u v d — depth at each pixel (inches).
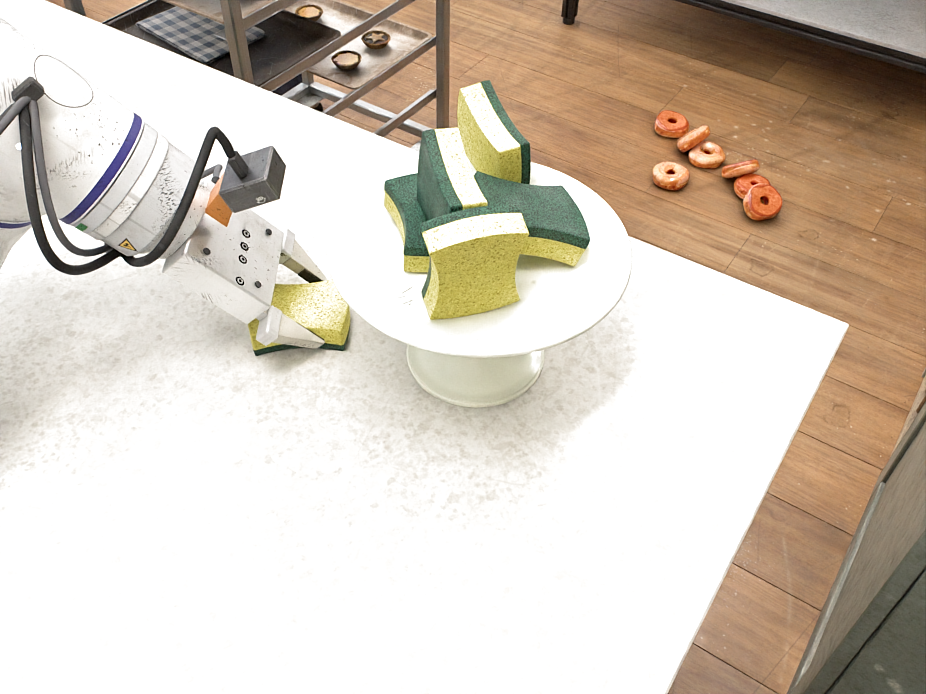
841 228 88.42
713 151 95.02
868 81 107.73
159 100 42.18
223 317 32.38
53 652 23.71
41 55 24.45
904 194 92.40
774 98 104.78
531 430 29.08
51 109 24.15
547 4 120.07
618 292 26.13
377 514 26.79
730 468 28.19
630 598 25.06
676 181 91.33
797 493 66.77
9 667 23.42
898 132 100.27
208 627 24.25
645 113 102.12
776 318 32.87
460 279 24.43
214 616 24.47
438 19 78.14
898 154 97.33
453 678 23.41
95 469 27.73
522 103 103.12
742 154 96.86
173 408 29.44
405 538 26.24
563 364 31.10
